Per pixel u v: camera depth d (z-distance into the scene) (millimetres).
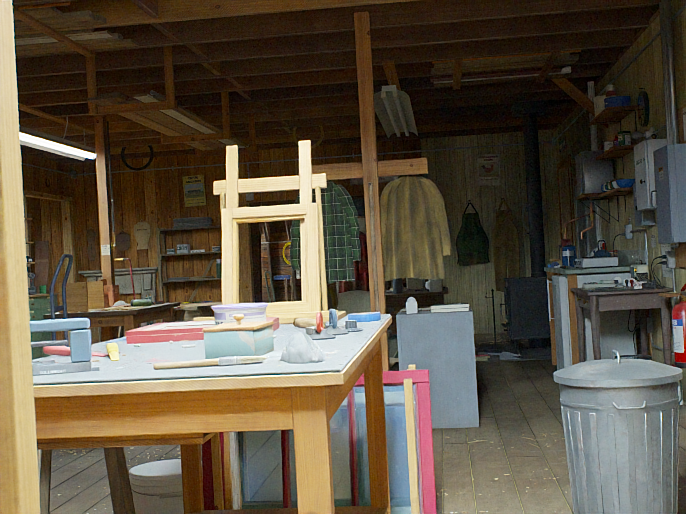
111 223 9258
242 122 10118
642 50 6867
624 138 7264
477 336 12159
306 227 3216
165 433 1796
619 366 3495
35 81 7819
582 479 3516
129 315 7842
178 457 5395
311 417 1761
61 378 1812
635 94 7285
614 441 3416
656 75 6561
